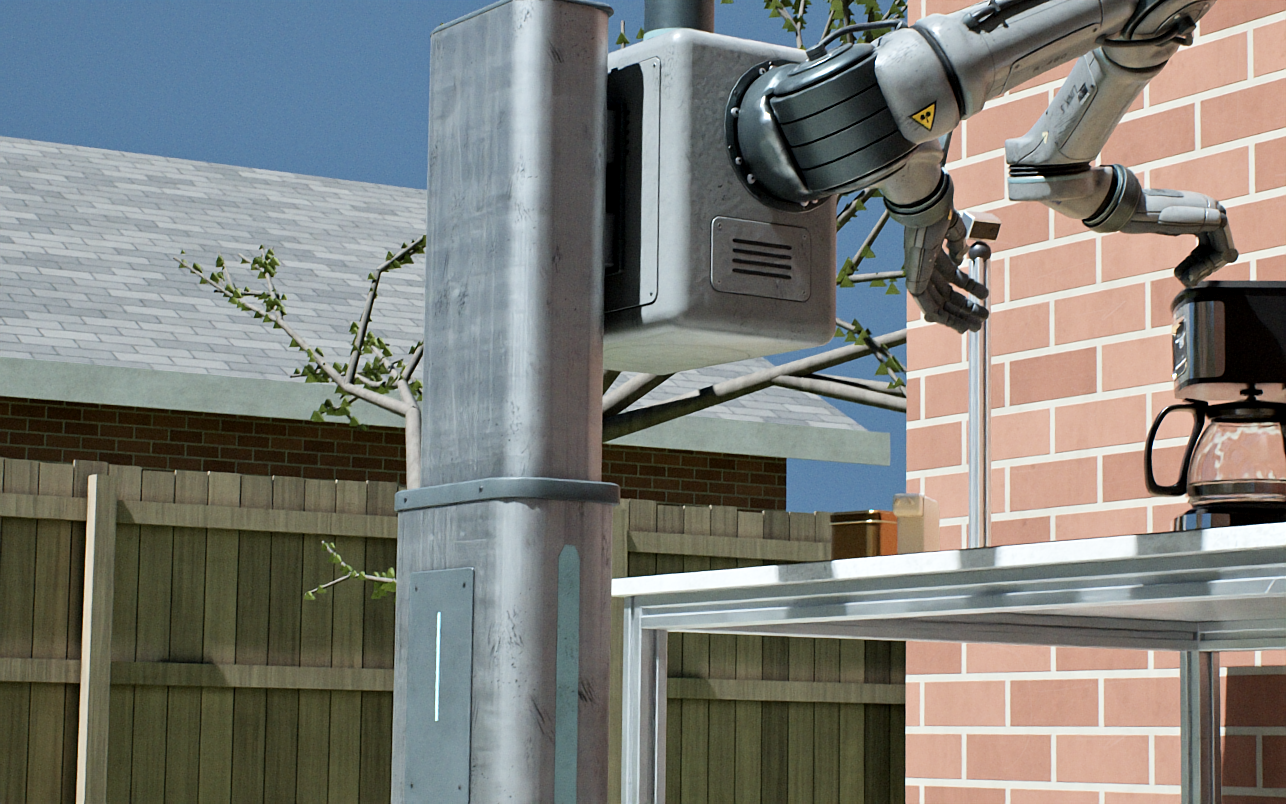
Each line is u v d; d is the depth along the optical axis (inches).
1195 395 109.72
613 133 89.56
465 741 84.77
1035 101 156.73
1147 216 102.17
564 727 84.17
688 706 501.74
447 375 88.88
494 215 87.16
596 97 87.64
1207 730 136.89
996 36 86.24
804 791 512.77
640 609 120.51
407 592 88.75
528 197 86.22
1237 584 89.19
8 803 436.26
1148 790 144.47
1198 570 90.84
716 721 504.47
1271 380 105.81
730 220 87.88
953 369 161.39
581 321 86.53
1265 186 140.36
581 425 86.17
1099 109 95.84
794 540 516.99
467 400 87.67
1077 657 150.08
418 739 87.23
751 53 89.03
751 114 87.48
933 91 85.20
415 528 88.64
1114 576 94.36
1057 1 87.09
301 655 464.09
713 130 87.92
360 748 468.20
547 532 84.50
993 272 158.85
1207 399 110.90
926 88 85.14
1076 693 149.93
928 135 85.84
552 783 83.77
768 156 87.23
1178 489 107.70
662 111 87.85
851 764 518.70
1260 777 137.56
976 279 131.74
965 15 86.18
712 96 88.02
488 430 86.42
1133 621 134.70
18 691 438.80
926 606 103.09
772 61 89.37
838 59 85.27
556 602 84.44
